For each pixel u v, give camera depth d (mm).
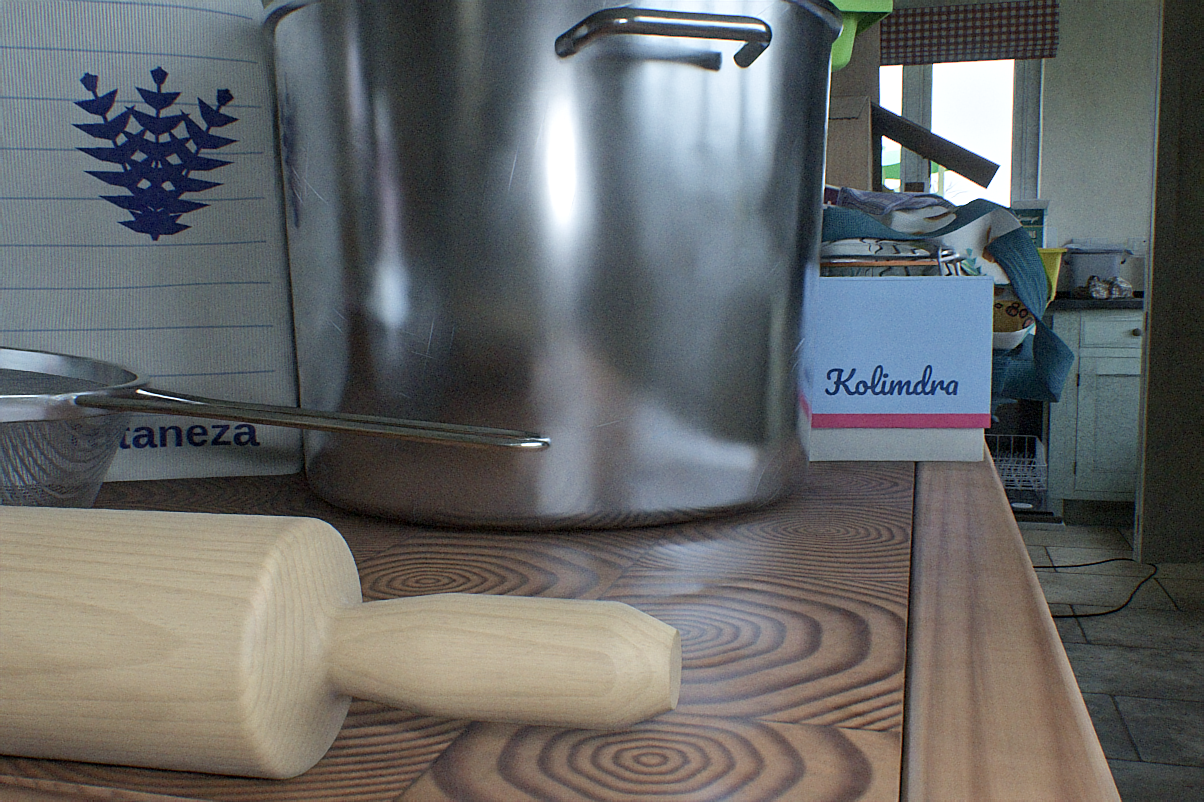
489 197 472
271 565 240
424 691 239
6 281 619
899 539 483
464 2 463
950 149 1357
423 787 250
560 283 476
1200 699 2814
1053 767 258
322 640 247
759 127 500
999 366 873
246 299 640
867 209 966
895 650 340
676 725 284
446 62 469
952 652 337
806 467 577
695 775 255
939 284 673
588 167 470
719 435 508
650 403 490
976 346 675
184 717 235
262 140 647
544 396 482
